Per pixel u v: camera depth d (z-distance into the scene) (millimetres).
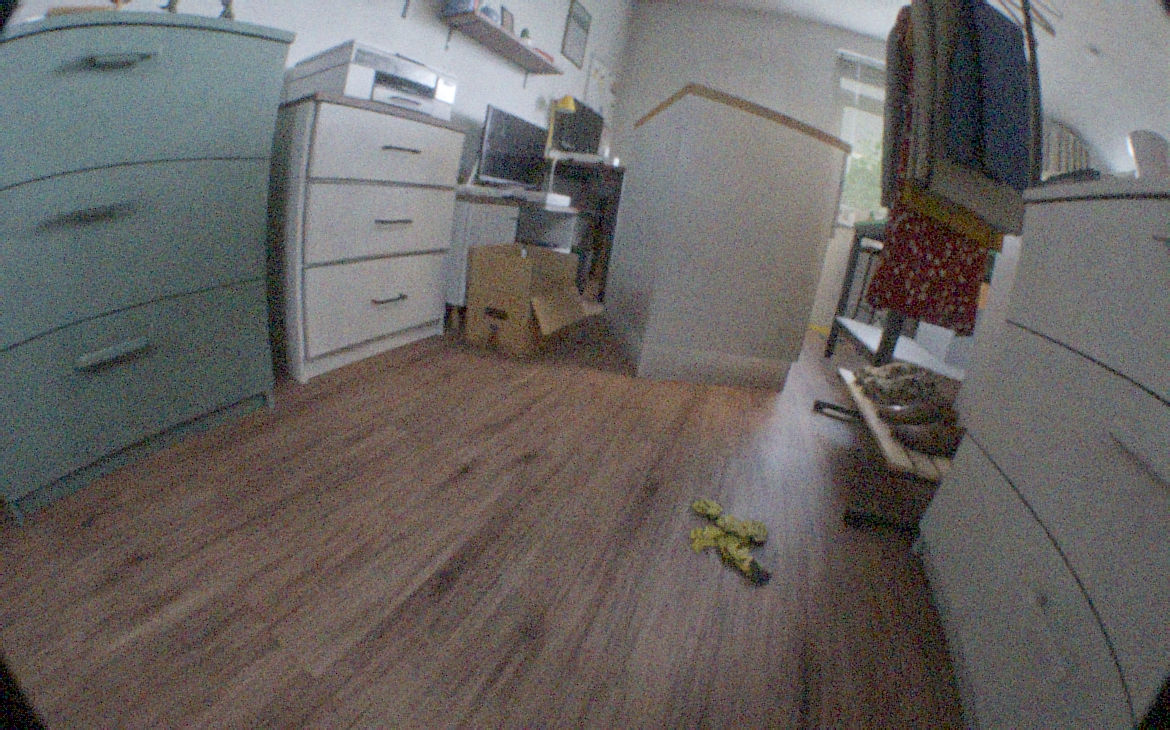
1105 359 212
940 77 595
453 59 1424
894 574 566
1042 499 286
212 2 478
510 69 1783
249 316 647
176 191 423
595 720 336
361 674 322
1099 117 937
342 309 950
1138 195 127
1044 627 167
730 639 459
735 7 2513
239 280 606
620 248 1794
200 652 236
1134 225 145
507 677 374
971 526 438
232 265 582
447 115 1098
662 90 2956
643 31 2862
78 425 286
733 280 1272
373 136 871
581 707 351
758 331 1342
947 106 614
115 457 383
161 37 263
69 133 171
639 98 3041
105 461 358
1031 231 402
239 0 550
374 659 347
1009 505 358
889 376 1079
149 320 429
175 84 338
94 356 306
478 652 399
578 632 455
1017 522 325
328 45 901
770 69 2589
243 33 413
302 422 746
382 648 365
